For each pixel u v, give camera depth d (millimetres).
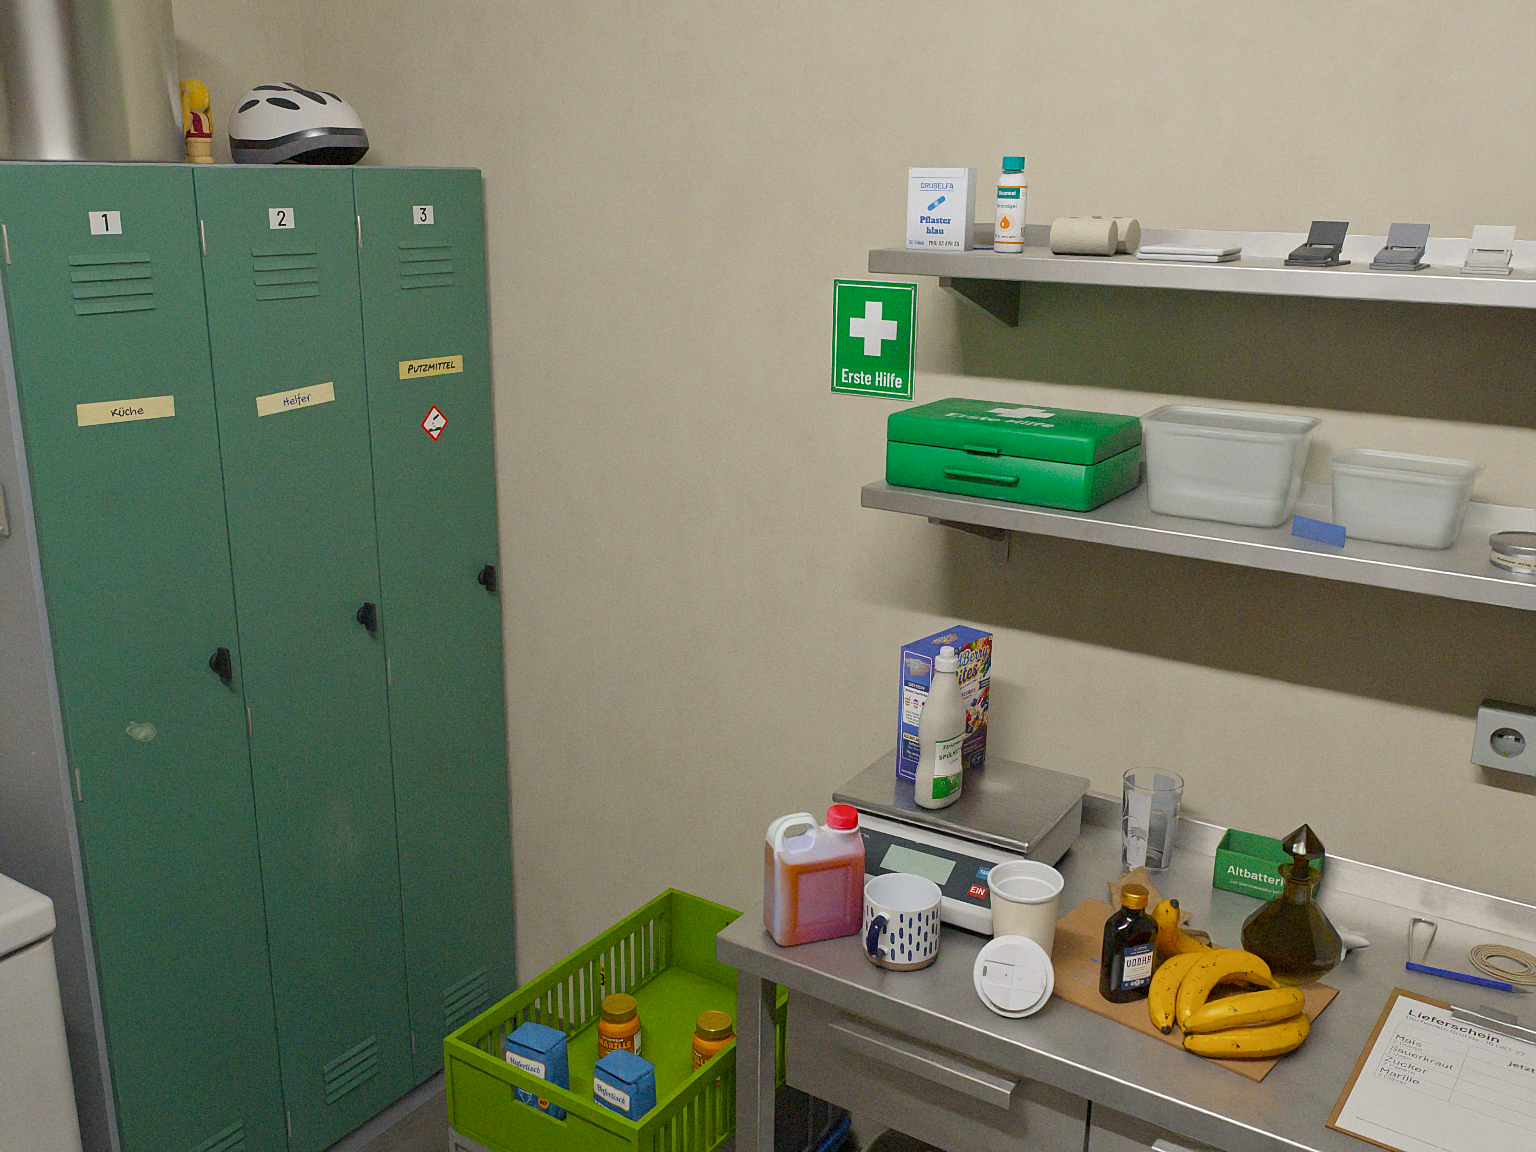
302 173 2193
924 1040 1711
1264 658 1960
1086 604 2089
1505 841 1839
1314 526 1684
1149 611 2037
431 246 2433
